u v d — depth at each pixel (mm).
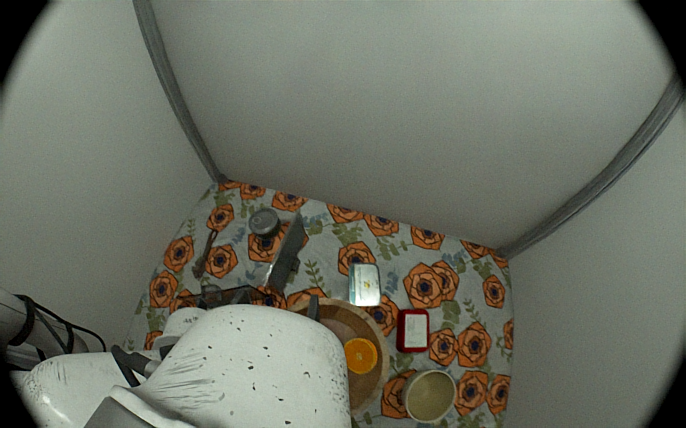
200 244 456
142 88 223
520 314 354
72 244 143
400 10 147
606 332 100
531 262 374
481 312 393
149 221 359
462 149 293
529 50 116
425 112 264
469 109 231
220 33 198
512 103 189
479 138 263
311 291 417
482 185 338
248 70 264
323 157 414
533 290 338
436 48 176
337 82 263
